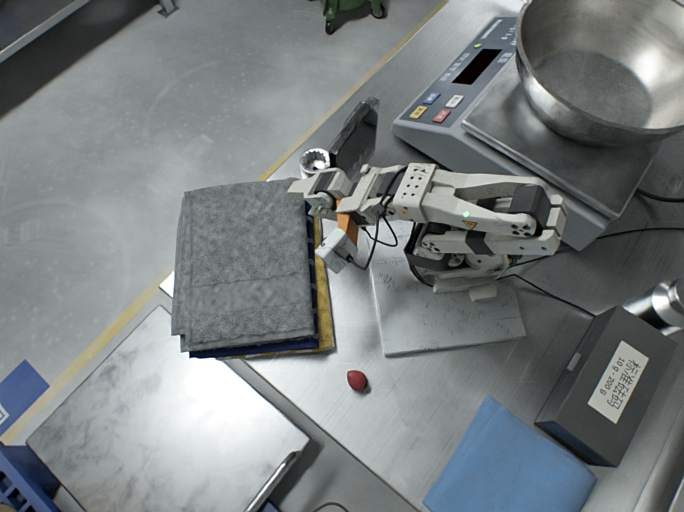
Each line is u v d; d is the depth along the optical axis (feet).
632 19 1.972
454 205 1.364
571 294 1.994
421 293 1.951
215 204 1.989
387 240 2.052
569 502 1.590
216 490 3.692
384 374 1.851
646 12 1.928
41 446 3.810
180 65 6.018
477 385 1.835
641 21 1.959
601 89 1.989
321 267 1.967
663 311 1.716
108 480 3.711
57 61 6.052
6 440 4.123
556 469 1.648
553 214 1.292
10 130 5.577
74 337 4.526
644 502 1.618
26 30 5.068
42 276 4.789
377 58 6.082
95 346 4.489
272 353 1.856
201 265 1.874
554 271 2.038
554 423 1.606
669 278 2.027
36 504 3.487
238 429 3.886
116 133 5.558
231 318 1.781
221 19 6.379
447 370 1.859
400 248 2.036
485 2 2.757
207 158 5.411
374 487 3.999
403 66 2.534
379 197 1.517
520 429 1.746
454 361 1.874
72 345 4.492
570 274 2.033
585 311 1.953
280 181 2.013
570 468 1.629
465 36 2.635
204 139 5.524
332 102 5.767
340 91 5.842
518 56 1.781
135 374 4.066
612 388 1.634
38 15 5.169
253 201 1.995
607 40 2.049
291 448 3.827
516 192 1.303
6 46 4.966
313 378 1.843
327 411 1.791
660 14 1.898
